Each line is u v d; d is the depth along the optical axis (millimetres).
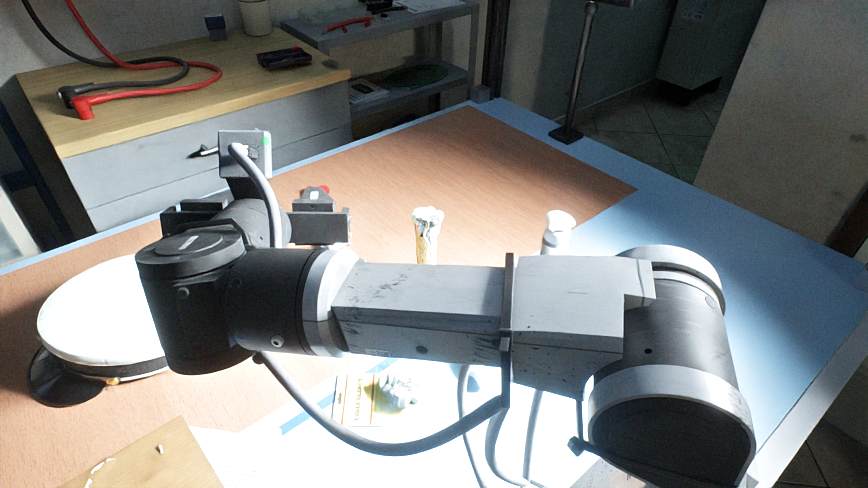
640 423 207
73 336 662
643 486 278
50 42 1289
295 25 1571
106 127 1064
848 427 1478
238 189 406
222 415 676
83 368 677
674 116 3038
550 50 2499
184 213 424
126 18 1362
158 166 1161
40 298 833
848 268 909
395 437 656
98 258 907
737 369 742
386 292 260
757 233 982
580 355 220
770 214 1415
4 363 736
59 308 697
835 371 746
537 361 229
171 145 1155
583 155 1197
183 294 273
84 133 1043
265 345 277
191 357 295
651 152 2716
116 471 615
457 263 907
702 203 1055
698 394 194
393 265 277
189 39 1480
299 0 1621
